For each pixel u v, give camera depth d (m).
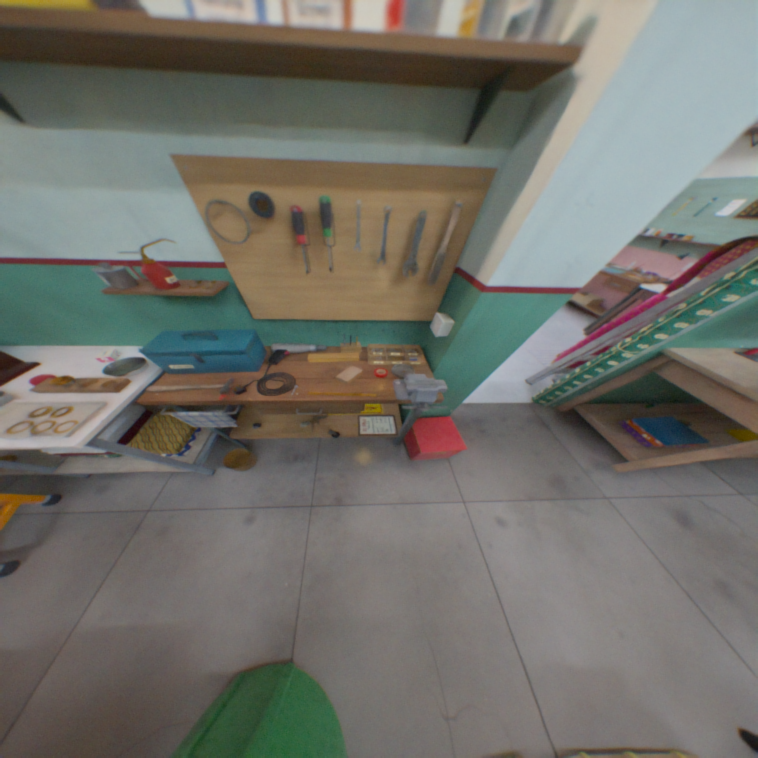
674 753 0.683
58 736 0.676
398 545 1.068
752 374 0.987
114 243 0.643
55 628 0.839
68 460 1.172
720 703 0.754
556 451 1.491
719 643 0.858
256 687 0.677
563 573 1.005
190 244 0.651
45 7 0.284
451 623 0.878
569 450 1.500
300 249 0.659
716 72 0.302
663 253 2.521
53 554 1.006
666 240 2.457
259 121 0.449
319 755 0.549
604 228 0.471
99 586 0.930
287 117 0.445
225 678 0.765
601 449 1.513
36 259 0.677
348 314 0.884
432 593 0.942
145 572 0.968
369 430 1.329
